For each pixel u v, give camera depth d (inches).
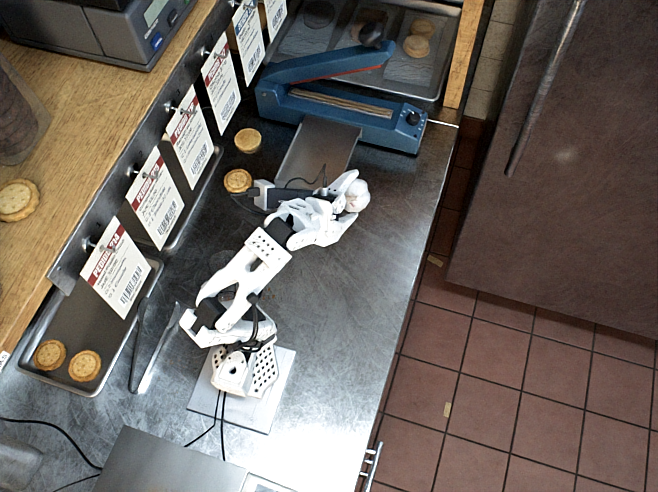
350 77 48.14
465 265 66.43
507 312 75.33
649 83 37.47
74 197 24.54
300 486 32.97
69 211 24.20
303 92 44.11
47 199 24.53
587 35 35.97
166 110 28.28
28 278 22.72
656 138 41.24
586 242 54.96
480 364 72.09
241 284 27.81
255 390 34.88
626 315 64.36
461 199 83.97
